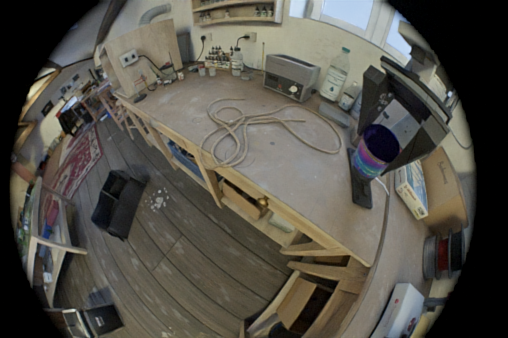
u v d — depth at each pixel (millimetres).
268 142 342
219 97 446
